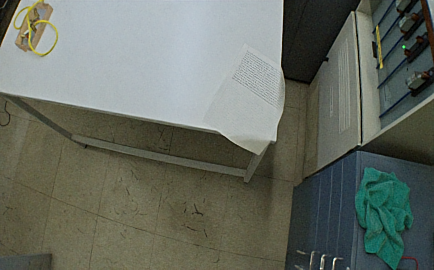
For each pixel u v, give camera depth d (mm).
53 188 1585
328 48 1388
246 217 1565
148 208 1571
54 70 817
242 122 766
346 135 983
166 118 769
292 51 1497
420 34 653
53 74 812
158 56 827
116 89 795
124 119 1729
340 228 788
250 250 1511
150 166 1644
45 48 845
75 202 1565
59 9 896
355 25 1012
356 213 697
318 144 1345
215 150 1677
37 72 816
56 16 886
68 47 843
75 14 885
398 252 653
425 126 618
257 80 804
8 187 1572
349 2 1057
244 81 803
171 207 1576
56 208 1548
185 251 1504
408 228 686
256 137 755
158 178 1623
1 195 1552
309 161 1474
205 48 835
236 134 757
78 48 840
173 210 1571
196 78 805
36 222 1514
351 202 741
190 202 1586
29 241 1474
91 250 1484
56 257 1457
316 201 1081
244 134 757
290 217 1502
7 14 2039
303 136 1707
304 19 1238
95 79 805
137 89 794
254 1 893
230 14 874
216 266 1483
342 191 824
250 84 800
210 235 1533
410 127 648
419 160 865
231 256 1500
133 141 1687
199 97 788
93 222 1534
